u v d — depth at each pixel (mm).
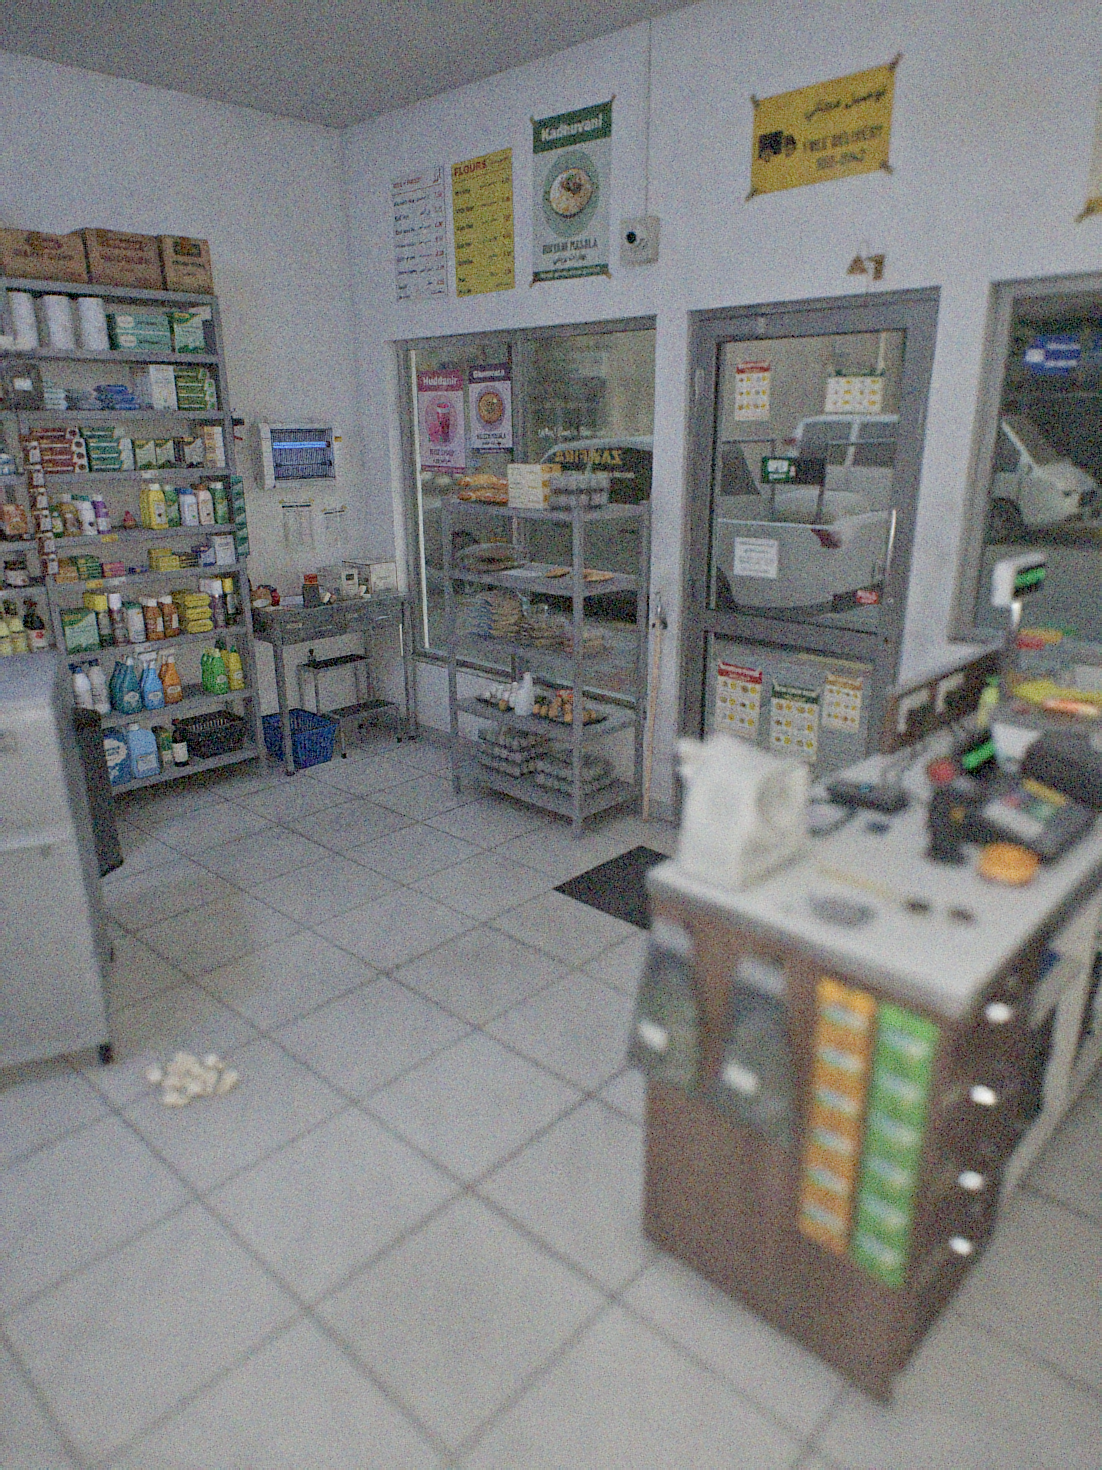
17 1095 2639
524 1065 2746
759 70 3334
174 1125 2522
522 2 3422
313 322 5021
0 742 2409
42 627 4114
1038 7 2736
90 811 3805
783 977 1727
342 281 5091
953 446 3168
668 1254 2122
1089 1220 2203
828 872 1883
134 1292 2039
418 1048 2824
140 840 4243
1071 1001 2308
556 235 4100
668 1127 2029
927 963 1576
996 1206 2007
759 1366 1870
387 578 5273
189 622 4565
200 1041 2863
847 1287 1786
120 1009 3022
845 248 3267
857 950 1616
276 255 4803
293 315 4933
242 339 4768
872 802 2171
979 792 1857
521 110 4081
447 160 4439
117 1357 1897
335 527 5372
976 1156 1802
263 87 4272
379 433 5236
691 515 3983
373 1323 1965
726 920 1781
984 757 2105
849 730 3722
